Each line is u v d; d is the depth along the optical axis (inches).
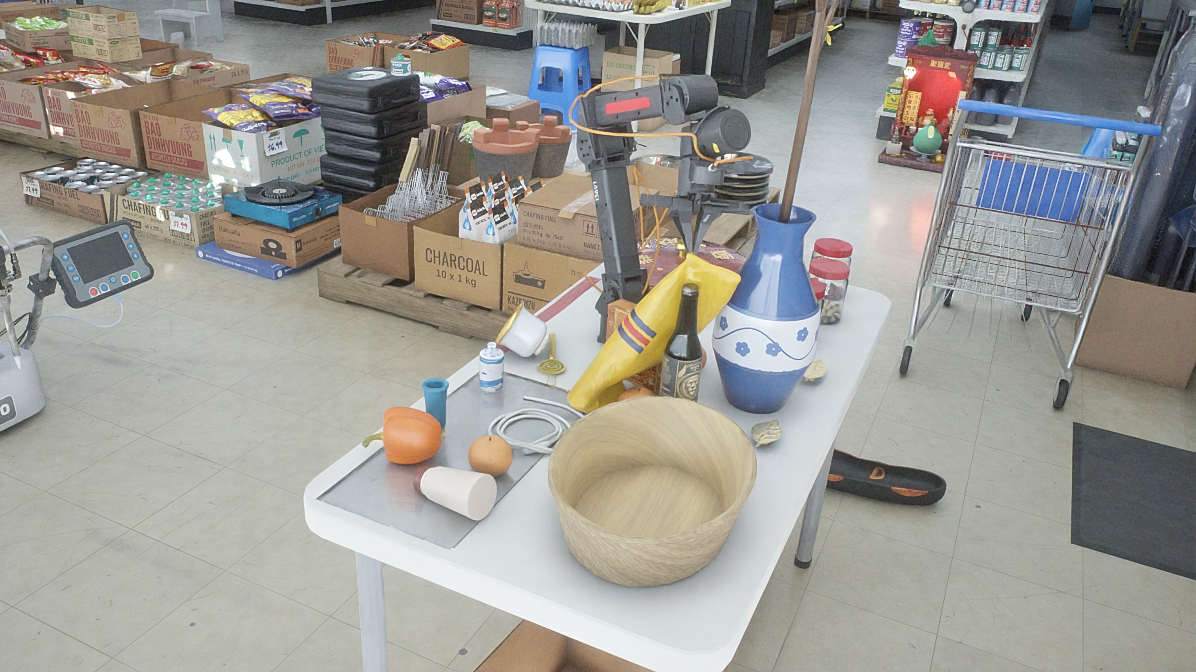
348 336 127.43
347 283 134.79
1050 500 102.72
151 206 151.23
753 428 56.92
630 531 48.17
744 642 80.69
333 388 114.79
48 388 110.73
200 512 91.89
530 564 45.82
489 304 126.60
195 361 118.68
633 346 56.89
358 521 47.97
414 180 146.78
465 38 338.99
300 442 103.85
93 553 85.69
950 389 124.42
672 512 49.83
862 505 99.73
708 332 70.54
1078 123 104.53
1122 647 82.98
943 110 235.44
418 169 141.19
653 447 53.60
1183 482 106.75
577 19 261.67
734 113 53.46
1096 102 312.95
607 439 52.12
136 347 121.01
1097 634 84.27
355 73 154.02
